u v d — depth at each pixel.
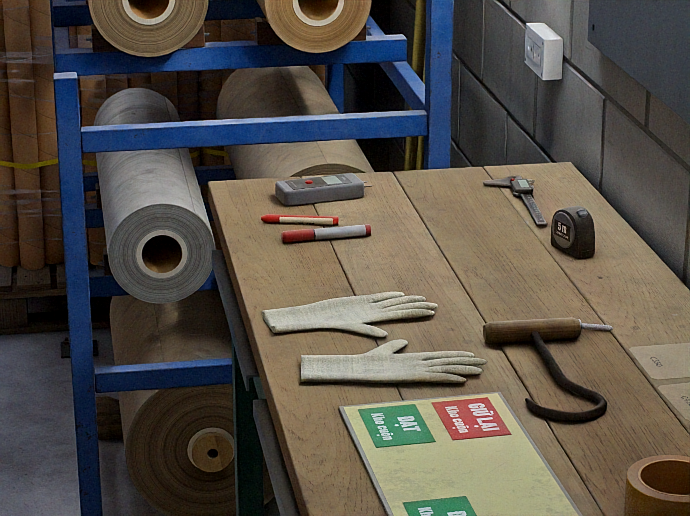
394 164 4.620
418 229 2.662
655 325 2.319
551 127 3.121
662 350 2.243
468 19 3.692
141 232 3.240
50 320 4.443
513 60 3.348
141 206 3.228
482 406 2.080
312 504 1.870
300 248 2.587
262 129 3.003
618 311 2.364
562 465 1.952
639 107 2.639
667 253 2.556
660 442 2.004
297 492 1.930
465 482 1.907
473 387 2.142
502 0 3.411
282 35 3.233
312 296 2.413
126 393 3.546
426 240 2.618
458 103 3.837
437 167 3.077
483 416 2.056
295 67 3.892
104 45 3.264
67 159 2.958
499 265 2.523
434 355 2.204
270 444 2.172
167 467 3.457
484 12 3.561
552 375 2.174
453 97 3.881
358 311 2.353
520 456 1.963
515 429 2.026
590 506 1.865
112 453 3.805
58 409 4.007
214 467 3.451
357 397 2.115
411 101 3.208
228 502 3.508
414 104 3.183
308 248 2.587
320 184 2.777
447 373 2.162
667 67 2.451
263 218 2.685
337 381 2.152
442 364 2.183
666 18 2.442
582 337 2.283
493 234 2.642
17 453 3.804
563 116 3.042
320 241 2.614
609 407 2.089
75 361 3.093
